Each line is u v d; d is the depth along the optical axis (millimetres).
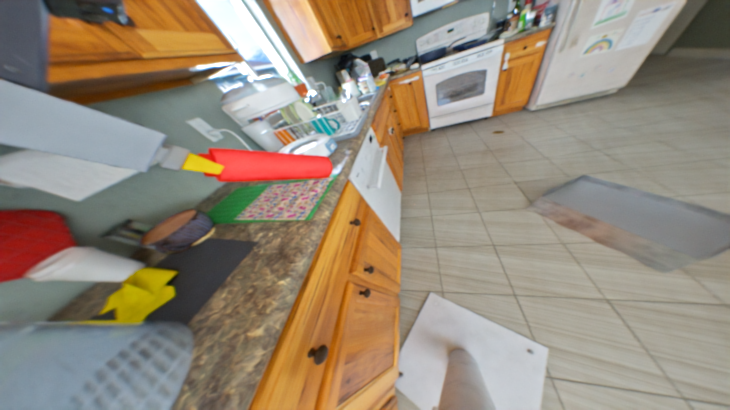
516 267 938
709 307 658
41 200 416
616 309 721
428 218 1360
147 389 226
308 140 711
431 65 1833
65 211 441
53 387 266
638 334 658
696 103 1459
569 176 1279
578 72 1718
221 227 492
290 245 354
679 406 535
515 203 1237
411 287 1015
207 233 459
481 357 721
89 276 374
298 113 824
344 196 535
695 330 628
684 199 952
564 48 1548
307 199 465
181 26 475
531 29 1629
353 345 444
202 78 708
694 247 733
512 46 1676
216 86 830
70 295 428
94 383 252
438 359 753
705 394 537
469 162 1741
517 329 760
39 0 118
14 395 275
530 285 863
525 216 1142
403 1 1649
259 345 232
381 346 594
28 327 381
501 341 739
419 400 683
